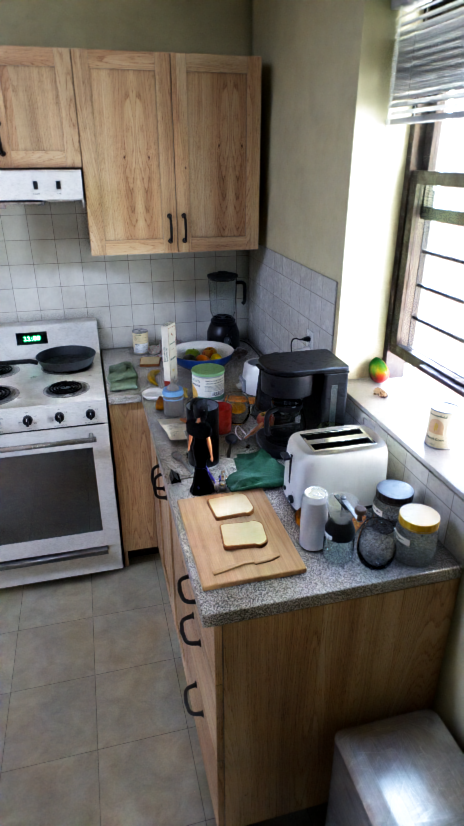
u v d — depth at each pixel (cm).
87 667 215.1
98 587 255.0
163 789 173.7
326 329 195.7
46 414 218.9
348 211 171.6
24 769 179.4
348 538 129.6
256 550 135.3
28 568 246.5
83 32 225.5
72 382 235.1
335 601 126.6
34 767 180.0
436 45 136.8
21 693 204.7
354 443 151.5
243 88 219.6
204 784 175.1
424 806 120.3
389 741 133.7
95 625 234.4
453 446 151.3
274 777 148.8
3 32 219.0
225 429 193.9
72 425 223.5
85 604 245.3
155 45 233.6
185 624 180.0
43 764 180.8
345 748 132.4
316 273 198.9
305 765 150.1
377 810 119.8
